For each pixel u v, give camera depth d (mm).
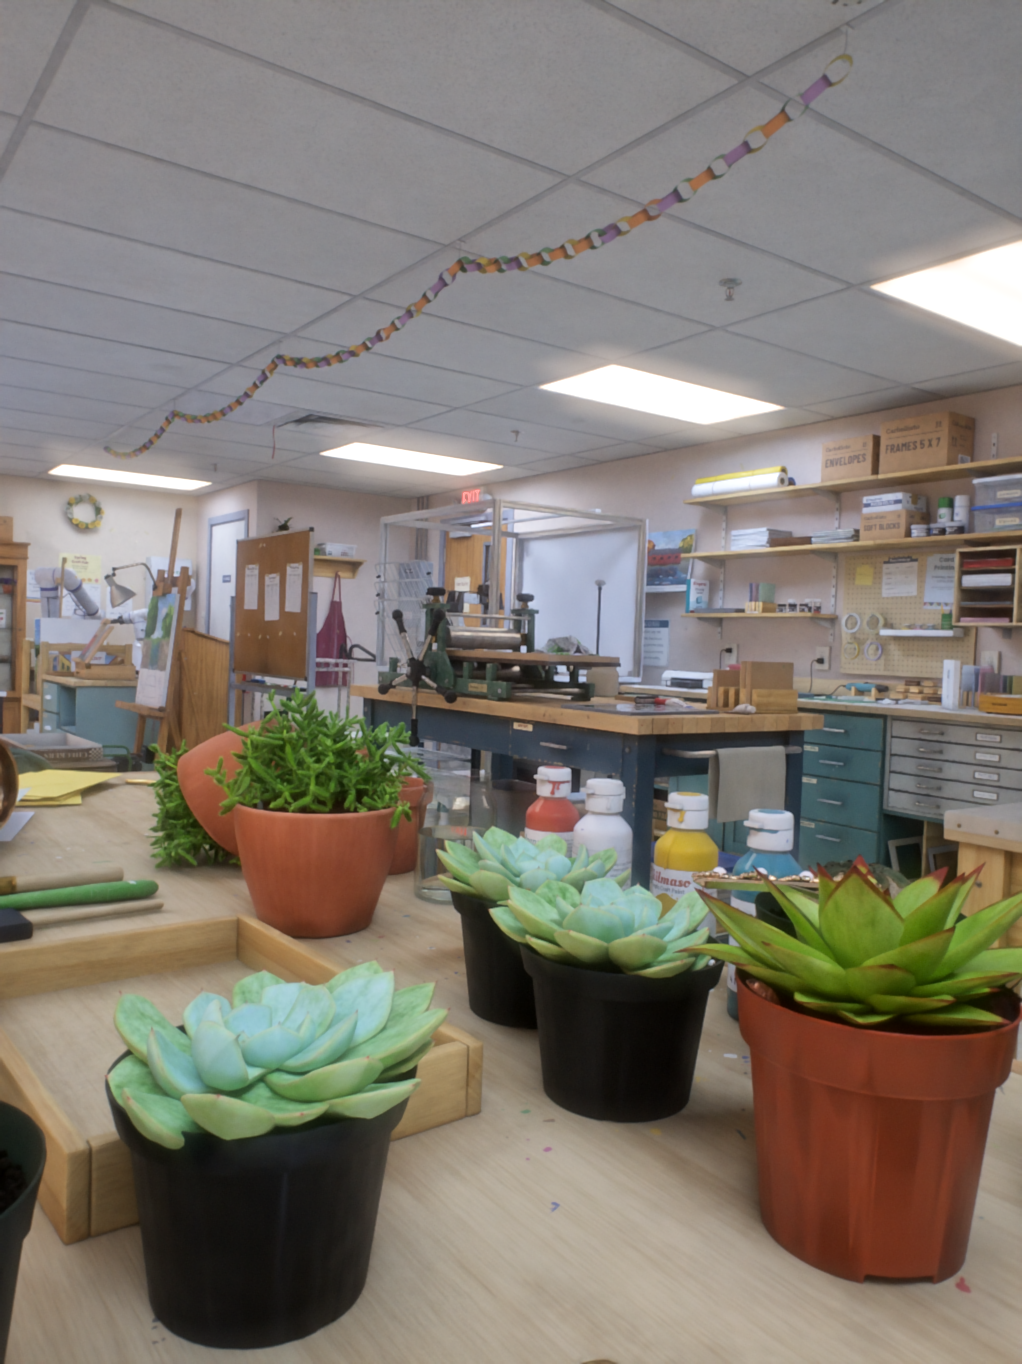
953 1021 358
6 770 1052
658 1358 322
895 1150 355
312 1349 321
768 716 3036
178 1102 322
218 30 2087
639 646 5999
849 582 5214
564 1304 347
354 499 8588
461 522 8148
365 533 8663
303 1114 299
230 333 4196
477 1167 436
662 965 458
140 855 1020
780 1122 380
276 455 6990
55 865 963
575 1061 485
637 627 5978
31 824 1159
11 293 3789
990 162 2520
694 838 679
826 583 5354
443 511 5776
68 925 770
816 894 398
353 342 4259
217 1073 319
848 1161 361
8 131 2552
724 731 2929
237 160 2657
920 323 3751
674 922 518
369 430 6033
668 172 2638
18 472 8183
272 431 6177
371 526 8693
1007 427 4569
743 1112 498
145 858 1007
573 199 2820
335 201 2888
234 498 8500
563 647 3438
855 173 2605
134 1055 349
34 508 8460
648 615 6451
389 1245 378
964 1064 349
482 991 606
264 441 6506
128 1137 317
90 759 2815
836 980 366
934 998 361
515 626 3857
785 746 3103
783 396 4890
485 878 592
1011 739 3881
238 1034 345
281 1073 338
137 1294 344
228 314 3944
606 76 2203
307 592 5801
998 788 3921
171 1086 319
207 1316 318
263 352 4459
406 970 694
